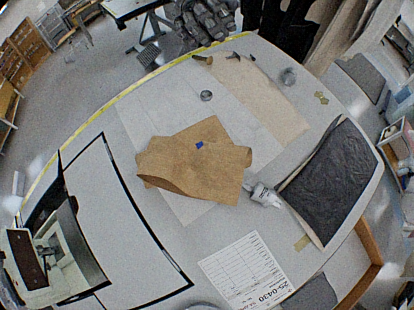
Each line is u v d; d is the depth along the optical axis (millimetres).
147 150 230
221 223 230
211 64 325
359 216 221
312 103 295
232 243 219
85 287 180
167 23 1118
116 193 243
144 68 1242
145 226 227
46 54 1857
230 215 233
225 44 352
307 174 237
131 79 1323
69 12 1357
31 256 96
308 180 234
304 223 219
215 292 194
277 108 288
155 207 237
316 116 285
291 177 242
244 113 284
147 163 212
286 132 273
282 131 273
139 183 248
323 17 420
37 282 71
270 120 280
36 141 1162
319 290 375
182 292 193
